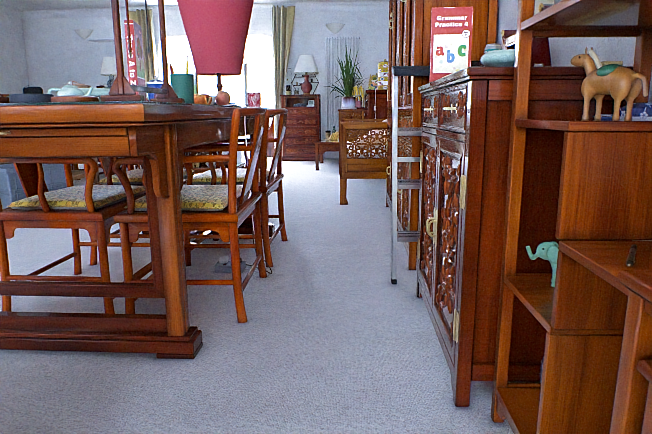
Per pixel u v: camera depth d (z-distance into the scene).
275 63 8.290
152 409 1.359
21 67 8.611
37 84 8.812
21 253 2.911
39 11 8.449
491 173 1.235
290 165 7.722
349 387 1.466
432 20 1.696
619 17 0.930
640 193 0.860
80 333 1.656
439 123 1.623
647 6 0.830
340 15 8.331
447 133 1.486
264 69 12.705
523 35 1.088
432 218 1.712
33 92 8.459
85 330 1.668
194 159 1.805
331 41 8.334
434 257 1.725
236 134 1.796
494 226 1.262
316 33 8.409
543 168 1.226
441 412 1.338
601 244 0.853
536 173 1.229
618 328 0.894
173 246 1.573
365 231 3.397
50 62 8.721
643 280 0.520
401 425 1.284
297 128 8.323
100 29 8.563
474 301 1.293
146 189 1.561
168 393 1.438
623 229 0.874
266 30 8.438
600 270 0.732
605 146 0.847
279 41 8.362
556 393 0.946
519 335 1.319
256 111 1.920
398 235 2.318
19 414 1.333
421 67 2.332
